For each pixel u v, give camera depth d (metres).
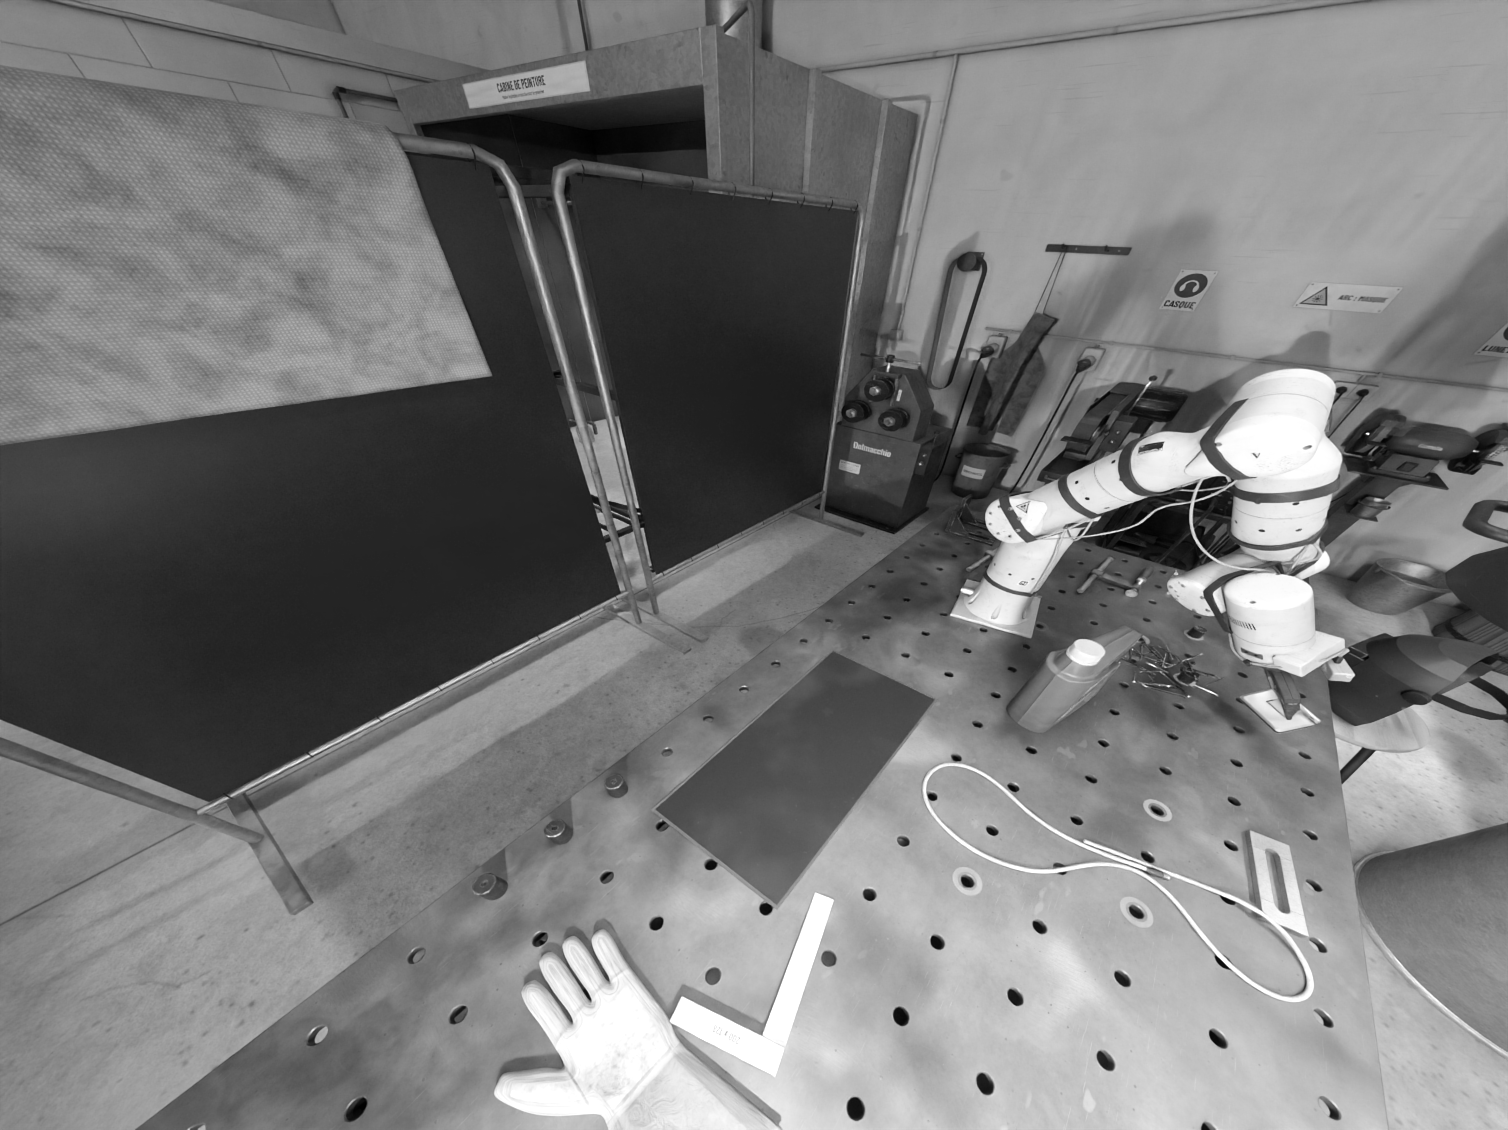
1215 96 2.034
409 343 1.015
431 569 1.341
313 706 1.293
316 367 0.926
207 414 0.852
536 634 1.758
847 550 2.821
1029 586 1.103
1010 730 0.932
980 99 2.435
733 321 1.696
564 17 3.345
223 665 1.094
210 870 1.319
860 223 1.925
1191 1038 0.574
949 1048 0.559
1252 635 0.784
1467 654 1.068
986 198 2.655
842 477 3.029
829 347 2.201
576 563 1.729
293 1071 0.523
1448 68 1.721
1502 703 1.087
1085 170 2.378
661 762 0.847
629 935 0.637
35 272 0.665
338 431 1.033
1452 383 2.126
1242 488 0.730
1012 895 0.694
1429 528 2.454
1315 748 0.925
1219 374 2.551
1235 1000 0.605
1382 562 2.531
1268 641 0.774
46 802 1.452
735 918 0.657
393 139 0.855
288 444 0.983
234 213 0.764
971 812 0.794
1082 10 2.094
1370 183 1.950
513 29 3.607
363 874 1.325
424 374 1.063
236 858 1.346
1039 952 0.639
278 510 1.025
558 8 3.332
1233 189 2.155
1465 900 1.141
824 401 2.403
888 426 2.534
